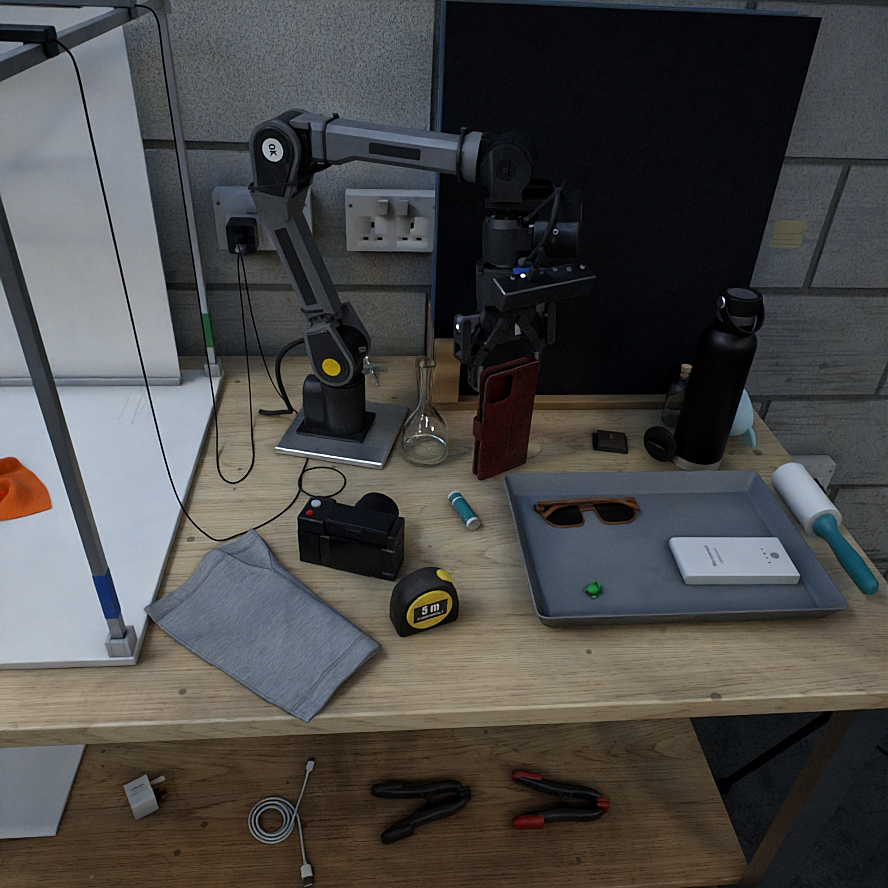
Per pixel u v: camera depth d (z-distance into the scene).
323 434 1.111
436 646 0.819
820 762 0.949
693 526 0.995
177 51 1.064
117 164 1.031
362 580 0.895
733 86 0.997
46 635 0.793
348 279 1.280
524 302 0.861
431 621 0.825
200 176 1.163
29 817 1.174
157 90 1.090
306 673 0.769
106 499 0.976
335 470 1.065
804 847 1.056
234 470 1.057
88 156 1.023
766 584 0.913
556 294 0.875
